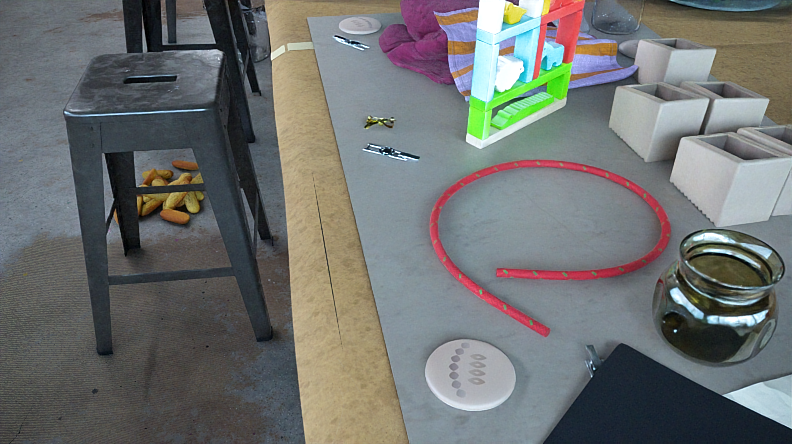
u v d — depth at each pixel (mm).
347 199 609
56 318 1761
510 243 556
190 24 3447
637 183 630
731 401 427
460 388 428
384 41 875
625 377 439
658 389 433
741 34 939
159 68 1539
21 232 2052
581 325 481
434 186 623
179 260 1953
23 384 1586
